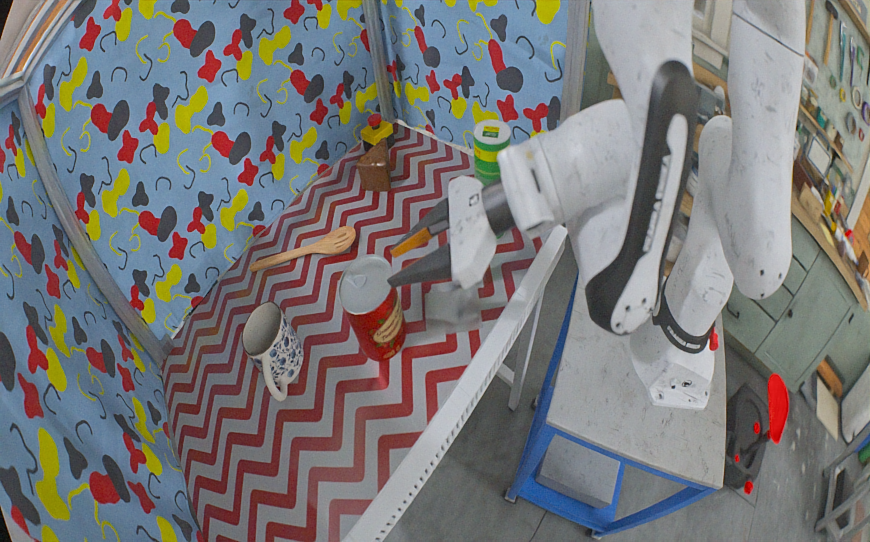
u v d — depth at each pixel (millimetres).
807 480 575
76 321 226
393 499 381
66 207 223
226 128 543
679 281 385
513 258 583
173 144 445
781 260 176
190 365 516
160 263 498
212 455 411
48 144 152
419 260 392
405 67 772
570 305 814
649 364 475
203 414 454
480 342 497
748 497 782
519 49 528
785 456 763
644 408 470
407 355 498
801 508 519
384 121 820
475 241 342
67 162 215
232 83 513
